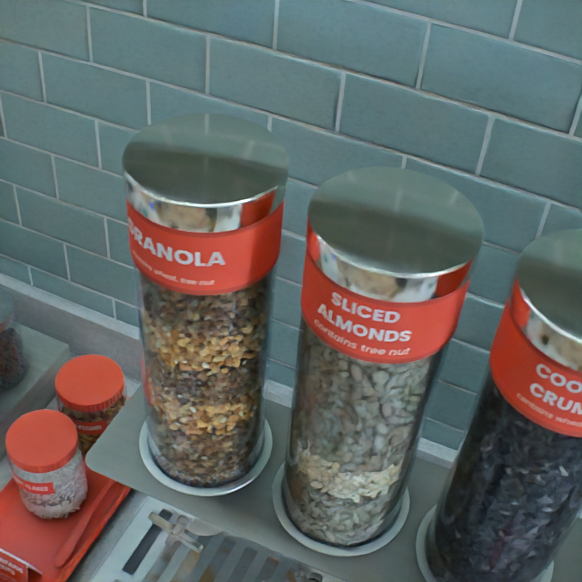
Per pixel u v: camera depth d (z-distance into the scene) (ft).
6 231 4.111
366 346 2.038
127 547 3.426
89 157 3.537
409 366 2.127
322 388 2.261
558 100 2.519
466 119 2.698
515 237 2.901
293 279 3.485
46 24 3.173
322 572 2.848
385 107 2.798
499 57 2.515
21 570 3.337
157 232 2.094
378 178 2.126
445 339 2.107
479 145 2.738
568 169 2.652
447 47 2.567
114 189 3.595
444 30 2.535
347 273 1.912
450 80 2.634
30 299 4.269
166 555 3.515
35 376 3.996
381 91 2.766
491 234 2.937
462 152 2.781
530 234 2.867
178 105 3.161
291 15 2.723
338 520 2.620
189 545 3.021
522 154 2.690
